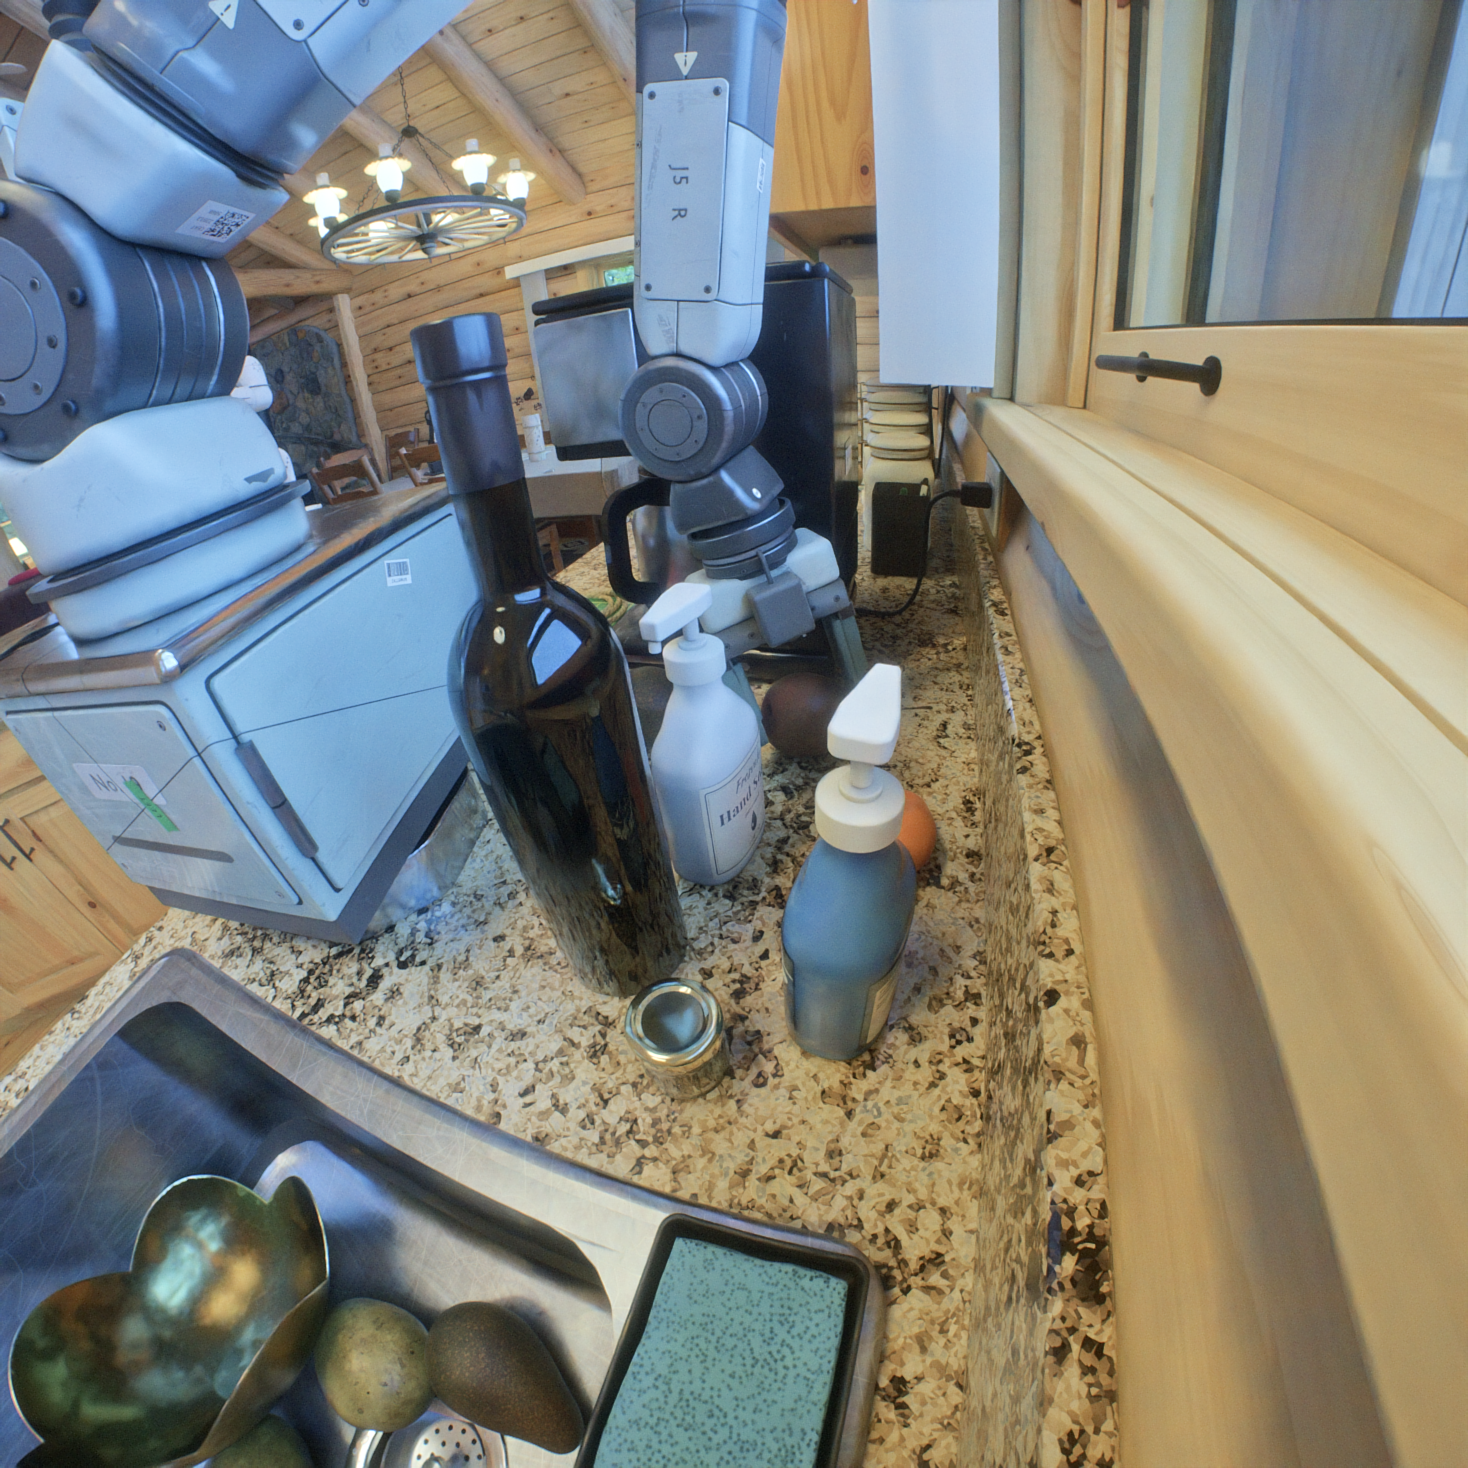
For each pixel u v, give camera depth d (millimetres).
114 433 160
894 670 214
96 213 124
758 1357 138
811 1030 248
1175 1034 137
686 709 315
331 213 1907
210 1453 141
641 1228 199
